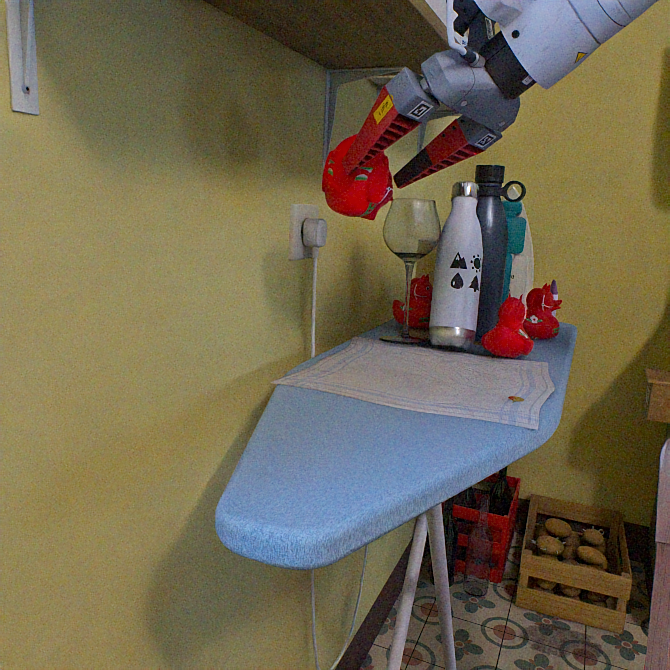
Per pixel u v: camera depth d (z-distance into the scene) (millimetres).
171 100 581
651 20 1704
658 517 247
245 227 732
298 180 843
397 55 779
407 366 826
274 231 799
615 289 1861
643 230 1803
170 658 703
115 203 532
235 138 689
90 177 502
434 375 788
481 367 835
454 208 935
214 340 702
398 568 1697
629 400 1901
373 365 822
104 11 493
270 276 805
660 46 1707
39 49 443
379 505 443
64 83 467
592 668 1500
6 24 416
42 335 478
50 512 509
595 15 464
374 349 914
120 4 508
